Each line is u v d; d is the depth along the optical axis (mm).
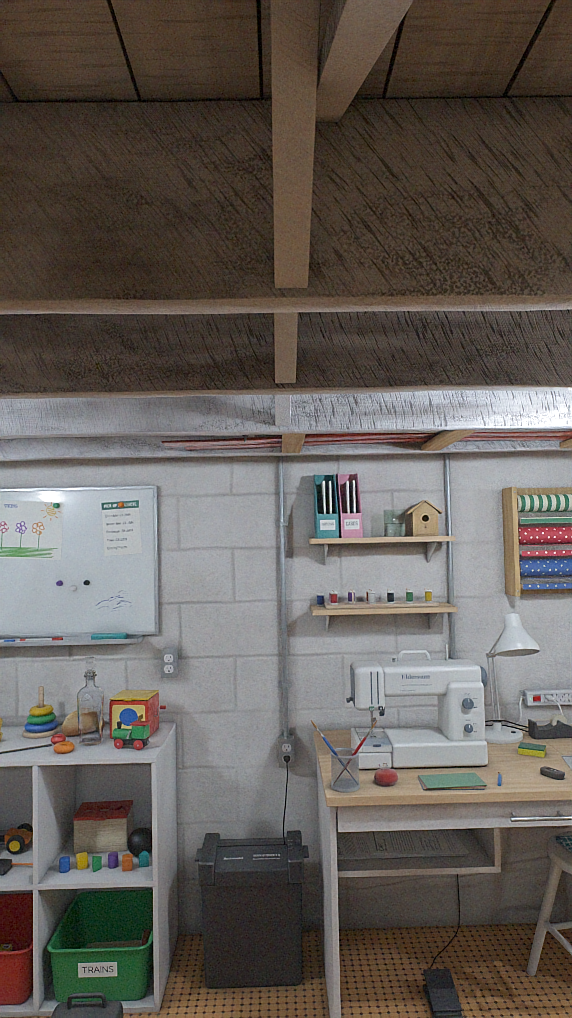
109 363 1190
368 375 1195
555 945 2292
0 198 737
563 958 2221
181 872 2413
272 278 738
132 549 2446
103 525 2448
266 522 2475
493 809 1819
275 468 2485
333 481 2437
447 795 1797
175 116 745
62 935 2151
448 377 1200
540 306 775
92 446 2092
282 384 1192
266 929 2111
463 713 2006
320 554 2474
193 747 2433
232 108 746
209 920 2108
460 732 2003
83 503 2451
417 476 2494
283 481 2461
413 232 745
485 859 2002
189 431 1645
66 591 2435
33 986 2005
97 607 2435
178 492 2474
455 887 2429
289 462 2487
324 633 2461
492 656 2349
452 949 2282
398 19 390
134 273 736
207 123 745
